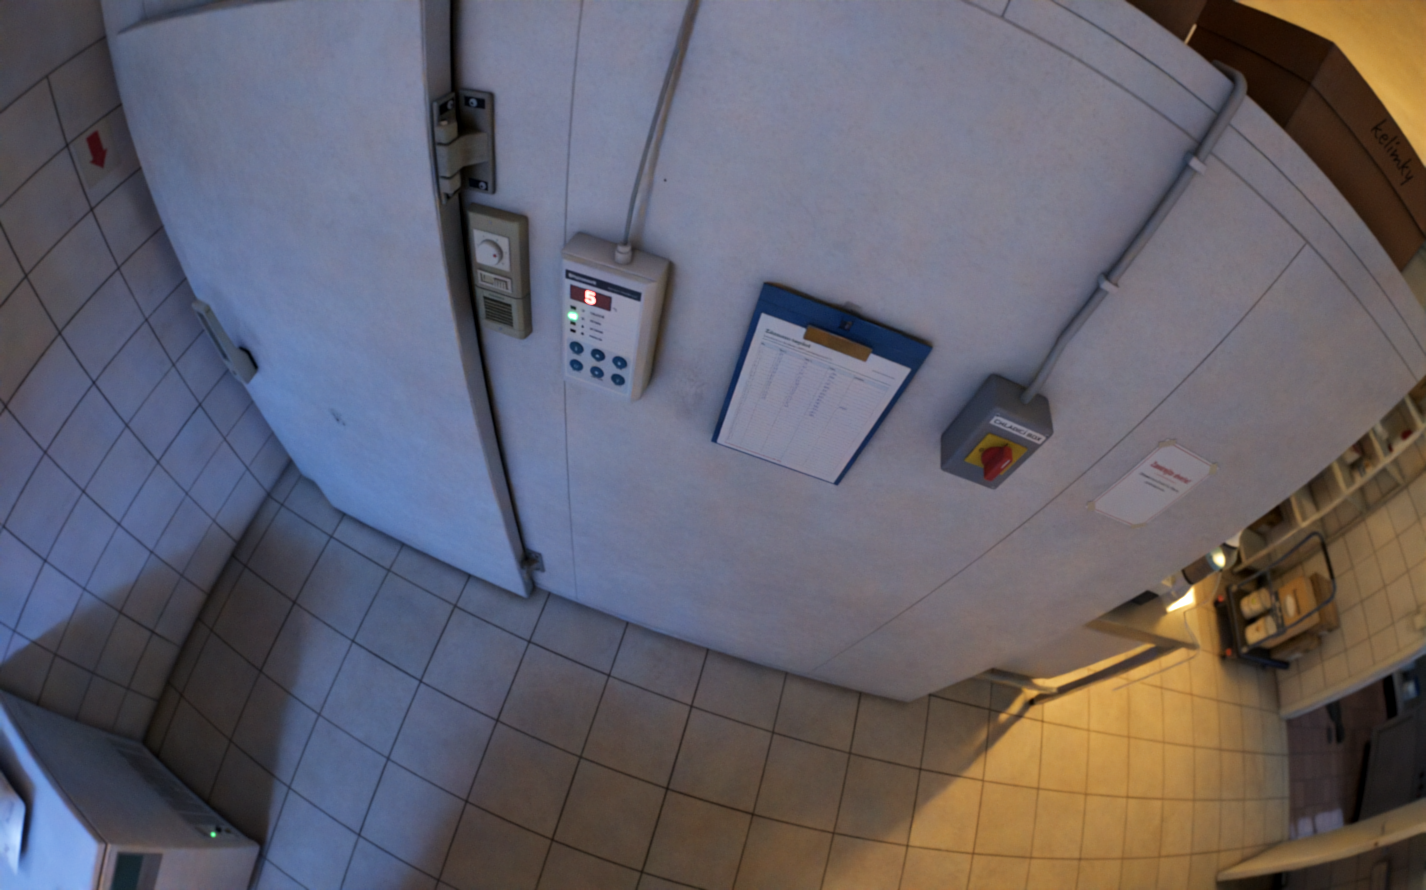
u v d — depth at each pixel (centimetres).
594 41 48.4
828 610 139.0
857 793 167.3
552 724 161.0
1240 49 41.9
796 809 160.7
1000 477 74.4
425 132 53.8
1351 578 194.1
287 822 112.3
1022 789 175.6
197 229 75.4
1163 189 43.5
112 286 79.8
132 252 83.4
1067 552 95.4
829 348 71.3
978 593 114.9
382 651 158.0
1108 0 32.2
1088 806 173.1
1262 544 280.0
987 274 58.9
